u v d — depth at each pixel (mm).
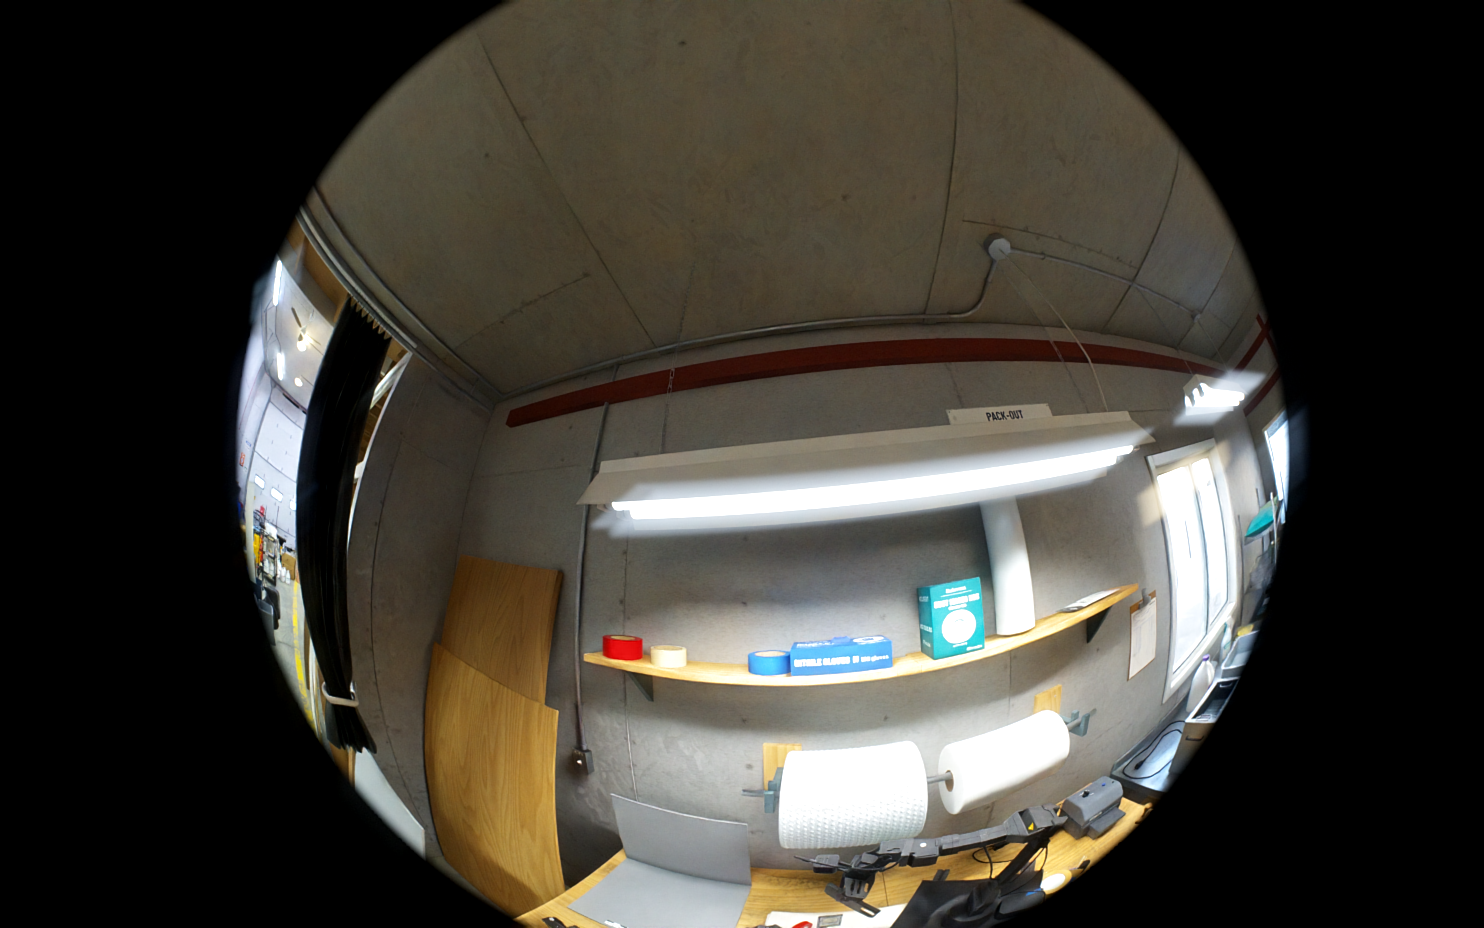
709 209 768
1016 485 559
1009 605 618
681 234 840
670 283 1018
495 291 875
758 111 486
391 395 802
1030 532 781
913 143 526
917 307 1115
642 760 689
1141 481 692
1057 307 957
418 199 366
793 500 571
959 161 533
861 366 1135
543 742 586
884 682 711
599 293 1012
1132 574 581
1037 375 991
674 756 691
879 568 853
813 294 1091
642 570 975
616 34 192
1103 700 424
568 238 764
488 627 868
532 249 768
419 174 284
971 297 1026
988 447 443
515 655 797
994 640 616
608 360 1345
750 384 1199
